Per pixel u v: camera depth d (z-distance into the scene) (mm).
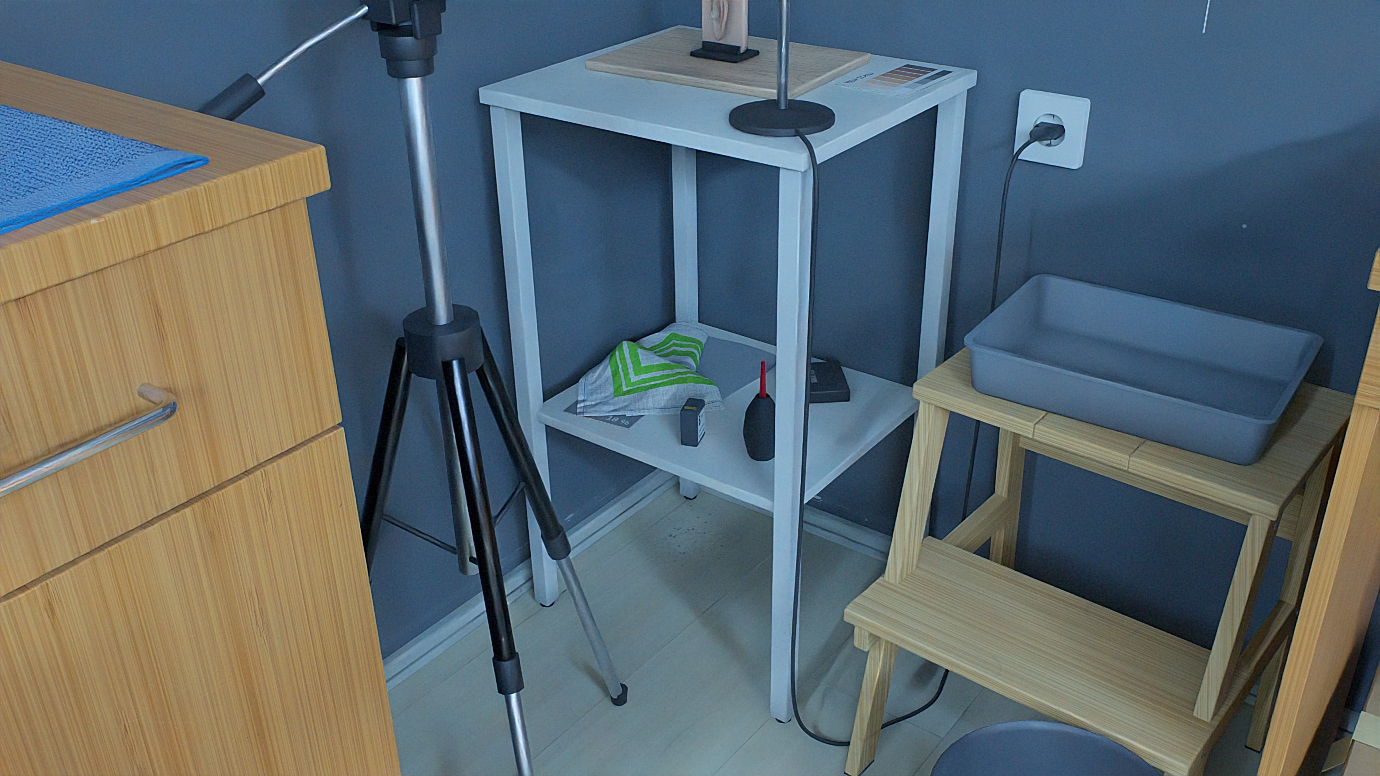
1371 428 936
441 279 1170
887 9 1572
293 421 824
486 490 1207
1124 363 1404
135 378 724
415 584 1688
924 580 1453
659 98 1426
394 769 1001
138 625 772
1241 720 1601
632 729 1607
